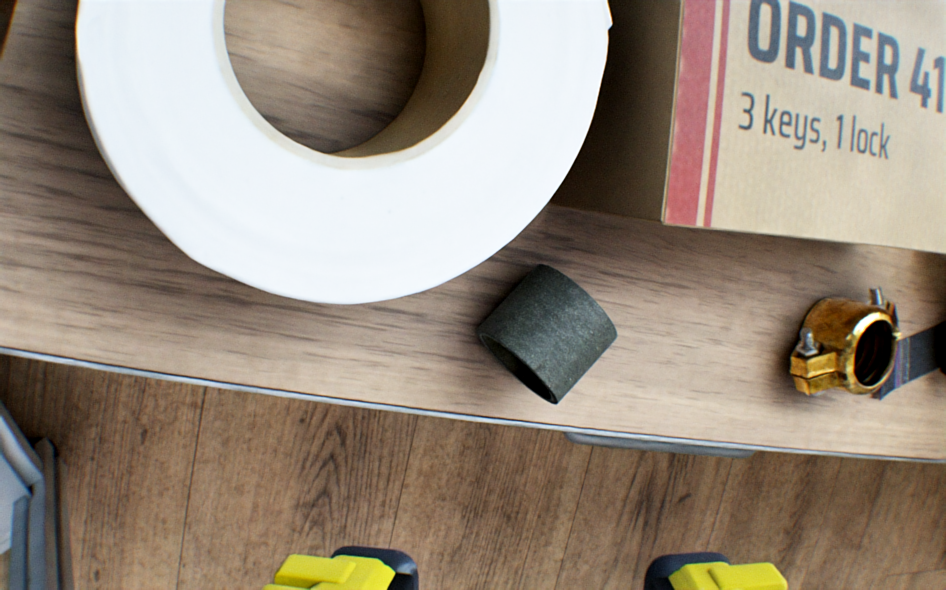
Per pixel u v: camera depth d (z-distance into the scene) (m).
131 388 0.909
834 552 1.420
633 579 1.236
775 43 0.285
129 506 0.927
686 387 0.382
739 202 0.288
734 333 0.388
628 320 0.363
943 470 1.526
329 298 0.255
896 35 0.310
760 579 0.126
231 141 0.236
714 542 1.289
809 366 0.384
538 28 0.266
